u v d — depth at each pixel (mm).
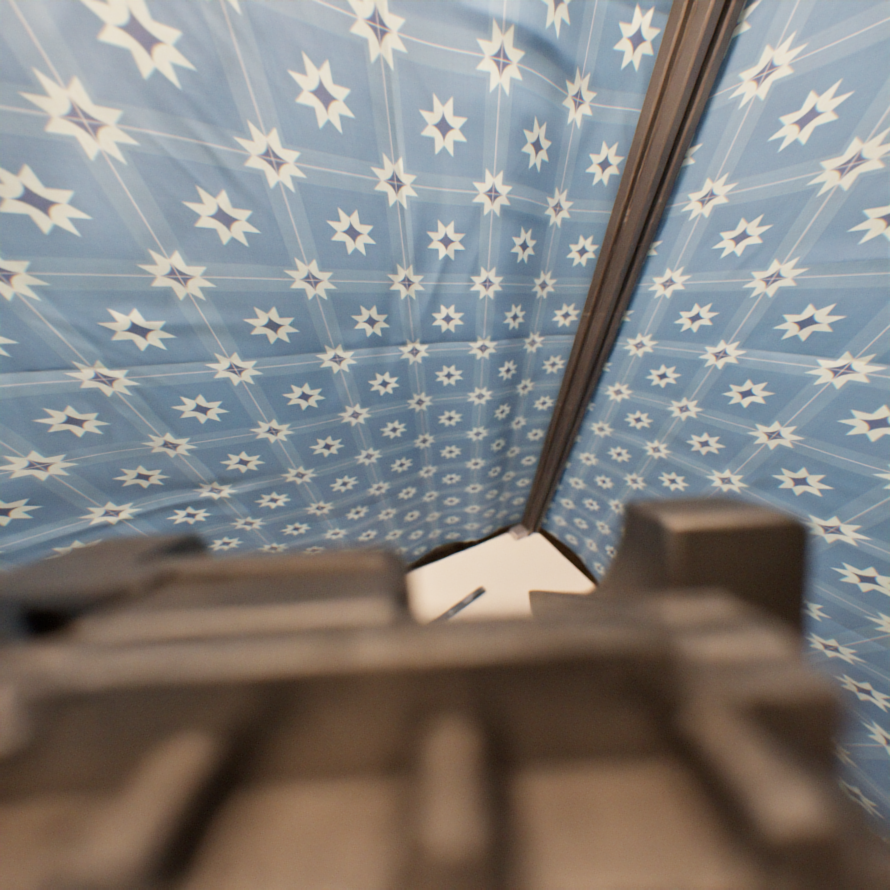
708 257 227
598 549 467
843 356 185
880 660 218
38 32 104
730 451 258
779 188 186
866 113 153
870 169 157
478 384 312
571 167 221
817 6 153
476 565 515
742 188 199
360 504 349
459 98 168
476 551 543
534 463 476
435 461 382
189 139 133
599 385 350
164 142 130
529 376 348
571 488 472
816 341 193
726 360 240
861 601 211
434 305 245
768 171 187
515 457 450
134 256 148
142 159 130
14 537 201
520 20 156
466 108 172
